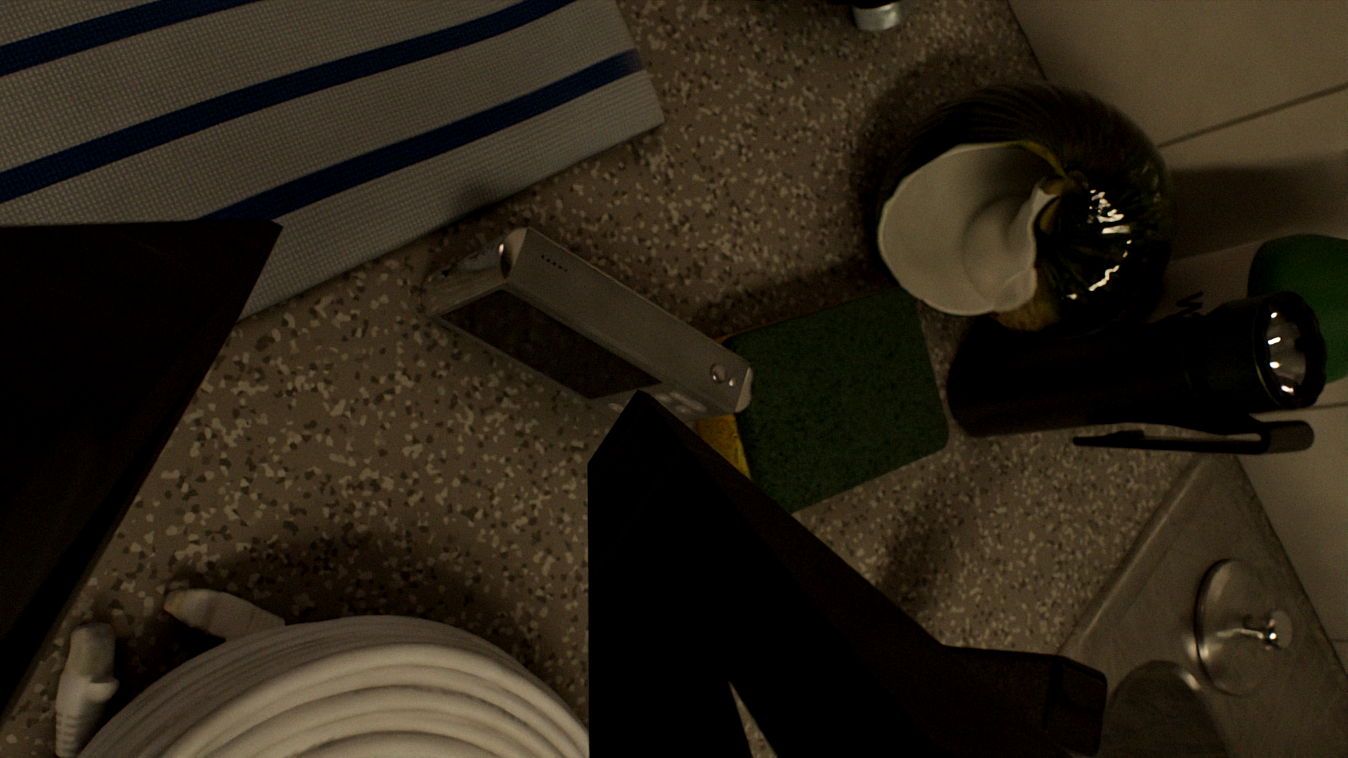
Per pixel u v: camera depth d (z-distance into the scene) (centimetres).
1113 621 53.4
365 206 35.5
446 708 29.7
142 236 7.9
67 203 30.9
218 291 7.8
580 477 39.2
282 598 33.3
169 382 6.8
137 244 7.7
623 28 41.2
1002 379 47.0
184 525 32.1
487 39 38.6
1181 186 54.5
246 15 34.2
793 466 40.3
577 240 40.2
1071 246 45.6
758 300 44.4
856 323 42.8
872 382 42.8
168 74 32.7
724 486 10.0
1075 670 37.2
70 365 5.6
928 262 49.2
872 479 42.5
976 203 50.5
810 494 40.5
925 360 44.5
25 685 7.7
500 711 30.6
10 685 6.9
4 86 30.4
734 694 41.6
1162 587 55.9
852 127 48.4
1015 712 8.4
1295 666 61.5
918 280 48.3
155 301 7.0
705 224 43.5
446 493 36.4
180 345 6.6
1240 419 40.9
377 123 36.0
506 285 32.2
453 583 36.2
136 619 31.1
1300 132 49.4
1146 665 55.0
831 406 41.6
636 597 10.3
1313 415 56.7
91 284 6.7
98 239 7.4
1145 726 60.4
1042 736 8.2
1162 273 46.1
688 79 43.8
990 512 50.2
